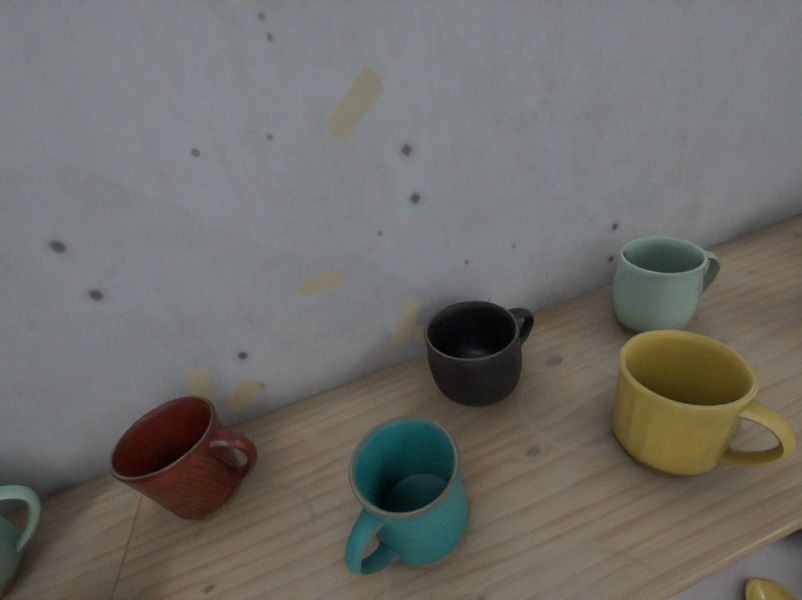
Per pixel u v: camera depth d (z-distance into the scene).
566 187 0.441
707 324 0.447
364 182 0.365
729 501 0.297
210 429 0.330
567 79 0.379
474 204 0.414
